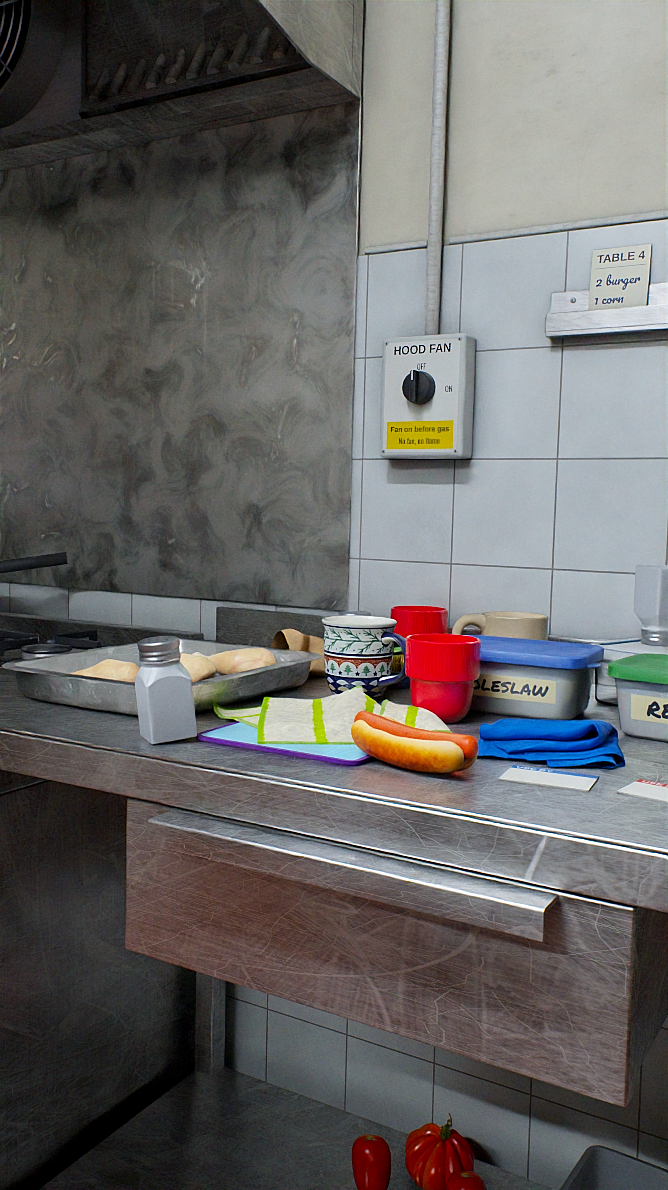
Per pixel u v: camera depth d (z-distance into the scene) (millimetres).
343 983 847
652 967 795
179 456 1704
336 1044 1624
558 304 1367
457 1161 1389
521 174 1393
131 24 1664
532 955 761
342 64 1446
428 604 1495
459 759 854
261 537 1631
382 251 1496
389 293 1496
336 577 1565
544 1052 761
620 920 726
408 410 1446
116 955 1532
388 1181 1377
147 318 1720
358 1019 841
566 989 749
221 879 904
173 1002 1661
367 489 1535
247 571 1649
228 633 1662
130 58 1669
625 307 1307
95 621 1829
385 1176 1370
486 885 761
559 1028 754
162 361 1709
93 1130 1514
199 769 902
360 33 1483
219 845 860
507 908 732
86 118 1666
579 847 731
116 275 1748
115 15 1679
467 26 1419
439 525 1479
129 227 1727
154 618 1759
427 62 1451
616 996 731
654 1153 1378
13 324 1878
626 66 1315
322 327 1551
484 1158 1506
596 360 1351
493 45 1402
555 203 1372
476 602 1457
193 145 1650
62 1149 1460
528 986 764
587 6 1336
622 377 1335
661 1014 837
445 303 1453
